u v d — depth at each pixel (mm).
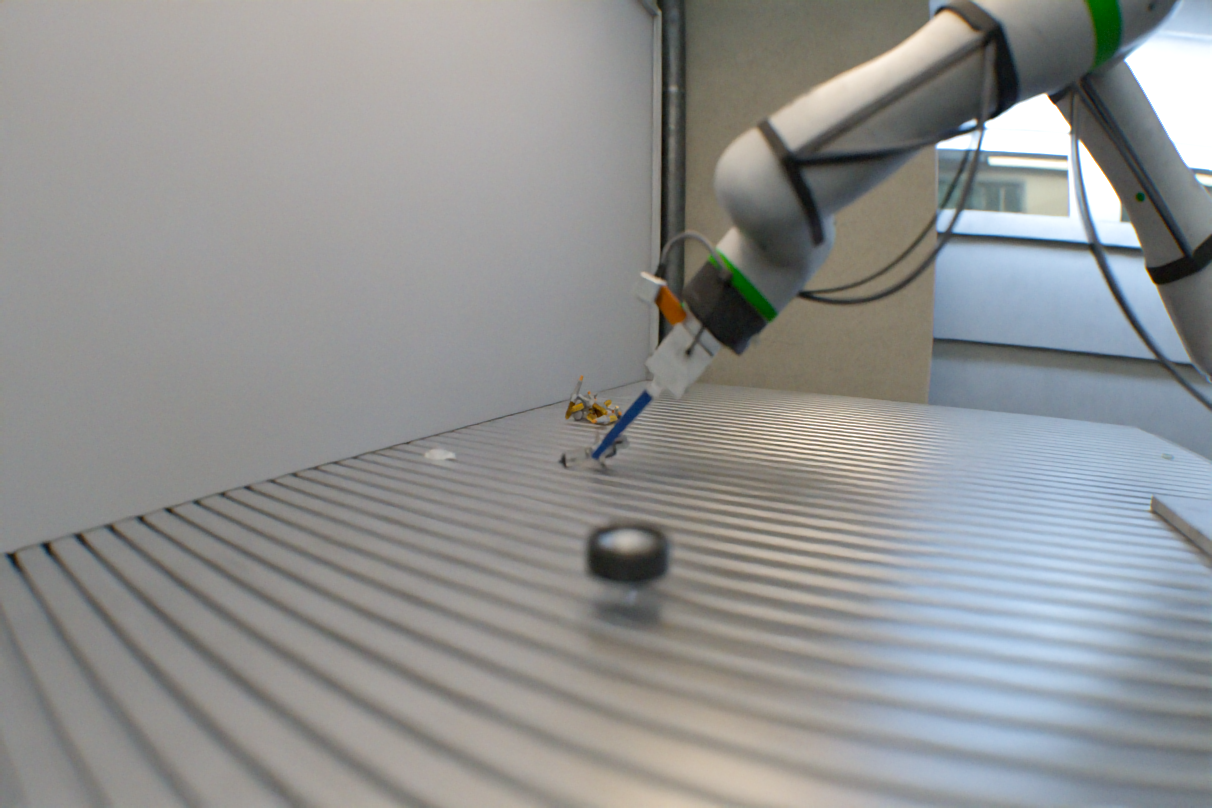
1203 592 345
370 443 799
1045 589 389
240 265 593
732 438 928
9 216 367
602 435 938
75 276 431
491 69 938
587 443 881
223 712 258
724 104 1662
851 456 820
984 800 207
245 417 619
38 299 402
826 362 1638
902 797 225
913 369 1521
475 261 965
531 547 498
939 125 448
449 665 323
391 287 807
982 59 404
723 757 252
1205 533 419
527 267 1100
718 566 473
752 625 372
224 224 568
